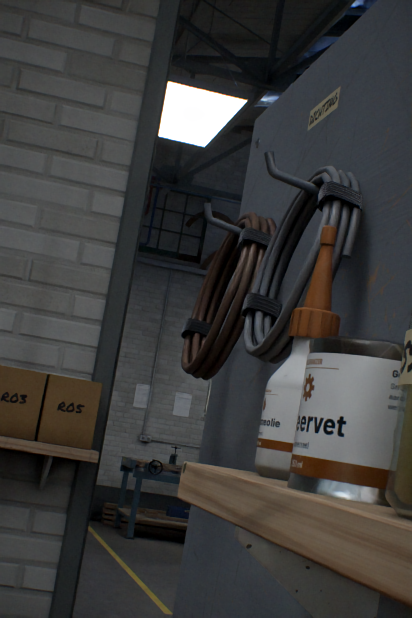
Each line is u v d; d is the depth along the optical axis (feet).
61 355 7.821
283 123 3.220
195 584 3.195
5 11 7.934
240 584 2.726
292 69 22.959
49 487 7.712
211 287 3.247
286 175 2.414
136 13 8.167
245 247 2.849
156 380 43.159
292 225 2.586
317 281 1.987
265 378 2.868
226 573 2.877
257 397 2.911
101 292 7.920
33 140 7.891
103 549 32.963
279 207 3.073
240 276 2.809
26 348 7.756
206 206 3.045
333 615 1.842
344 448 1.479
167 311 43.513
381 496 1.458
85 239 7.934
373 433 1.469
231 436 3.111
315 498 1.336
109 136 8.039
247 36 33.442
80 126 7.987
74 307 7.862
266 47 34.657
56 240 7.874
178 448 41.249
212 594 2.979
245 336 2.495
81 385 7.481
